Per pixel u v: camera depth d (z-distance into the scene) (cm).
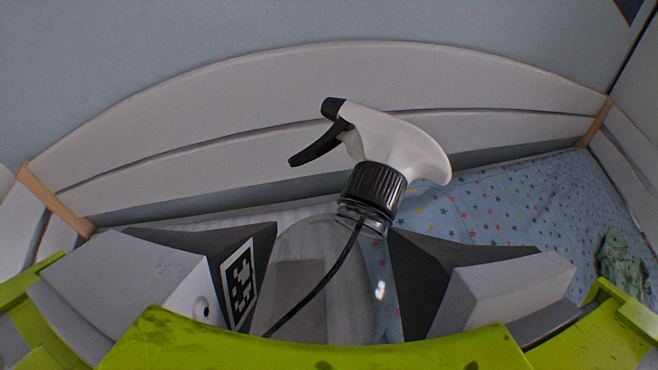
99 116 20.6
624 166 33.1
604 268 21.2
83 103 20.2
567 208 36.1
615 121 34.6
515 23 24.6
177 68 24.5
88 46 14.4
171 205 46.6
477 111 36.5
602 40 21.5
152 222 45.4
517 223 35.7
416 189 39.0
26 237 14.8
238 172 37.1
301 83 27.3
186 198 45.9
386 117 13.3
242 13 21.6
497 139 43.4
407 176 12.1
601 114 41.3
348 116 13.5
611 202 34.4
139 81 23.3
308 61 25.1
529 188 40.9
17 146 14.8
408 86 30.1
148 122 24.9
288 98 28.6
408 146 12.5
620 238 22.8
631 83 24.4
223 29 22.6
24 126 13.9
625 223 28.1
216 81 24.1
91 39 14.0
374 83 29.1
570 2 16.9
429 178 12.8
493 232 35.2
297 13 23.4
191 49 23.2
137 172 30.9
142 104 22.4
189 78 22.5
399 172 11.8
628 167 31.1
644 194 23.8
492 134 41.7
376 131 12.9
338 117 13.9
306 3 22.5
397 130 12.9
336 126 13.6
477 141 42.7
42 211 21.0
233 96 26.4
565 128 45.8
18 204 13.9
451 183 39.9
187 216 51.2
